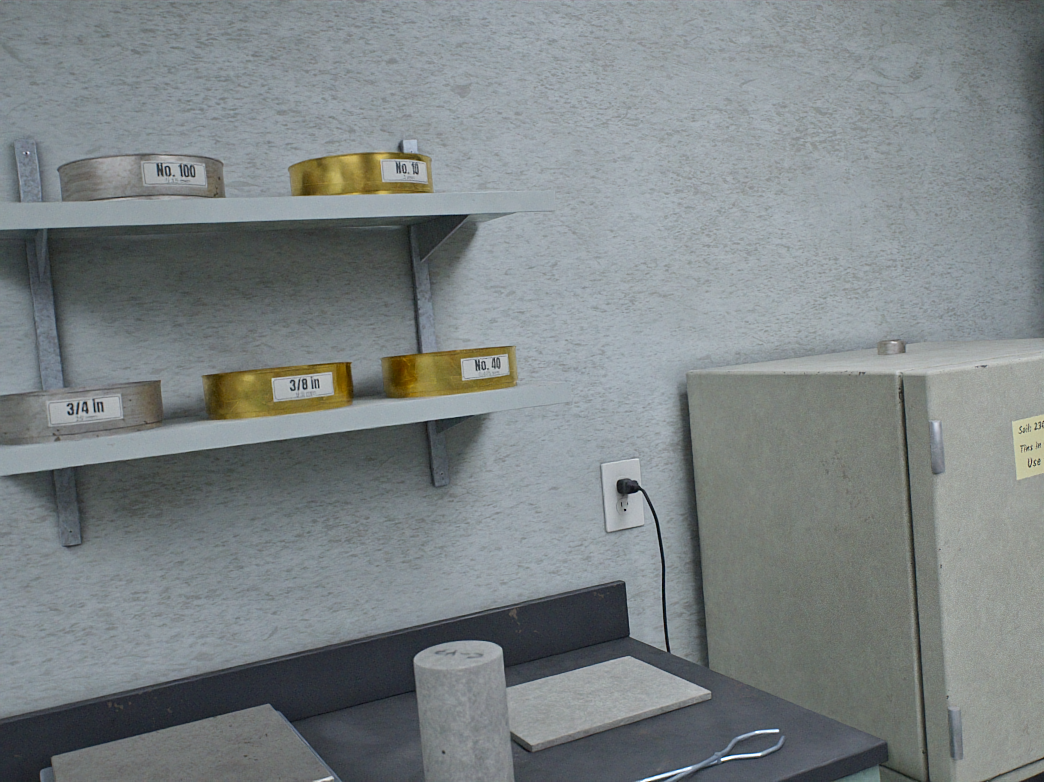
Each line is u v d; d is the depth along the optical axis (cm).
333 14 162.9
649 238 190.4
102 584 148.8
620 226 187.5
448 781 115.6
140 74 150.1
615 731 144.8
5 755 141.5
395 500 168.8
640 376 190.0
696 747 137.1
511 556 178.5
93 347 147.8
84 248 147.1
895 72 217.8
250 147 157.4
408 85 168.7
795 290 206.3
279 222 148.5
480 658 117.1
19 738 142.2
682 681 158.6
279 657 159.3
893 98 217.6
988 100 230.7
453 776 115.4
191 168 131.7
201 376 141.8
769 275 203.3
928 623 147.1
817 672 168.3
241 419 135.5
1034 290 238.6
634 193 188.8
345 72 163.9
